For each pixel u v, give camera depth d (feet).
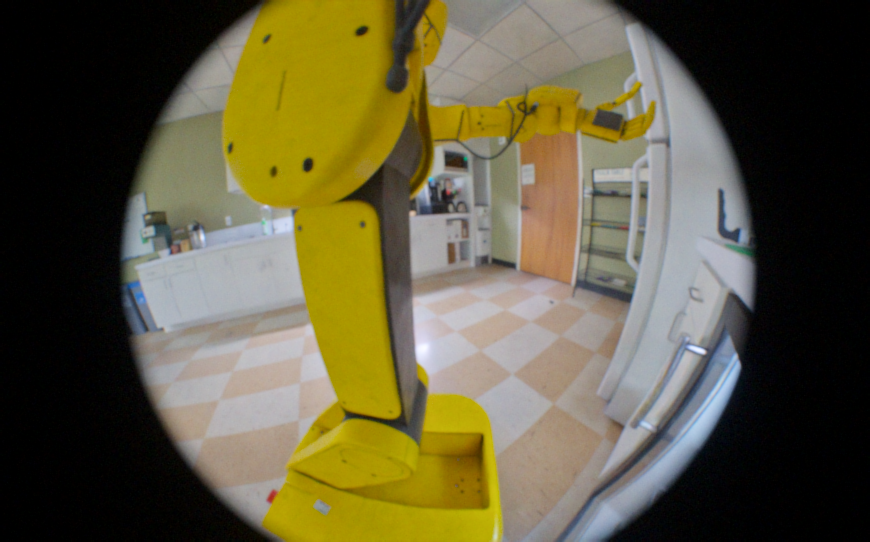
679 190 1.176
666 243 1.418
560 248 7.797
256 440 1.876
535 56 4.663
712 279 0.673
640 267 1.728
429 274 10.103
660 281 1.514
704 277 0.842
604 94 4.416
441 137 1.262
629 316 1.881
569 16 2.615
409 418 0.812
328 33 0.218
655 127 1.188
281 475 1.506
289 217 7.584
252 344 4.306
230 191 5.359
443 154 8.848
